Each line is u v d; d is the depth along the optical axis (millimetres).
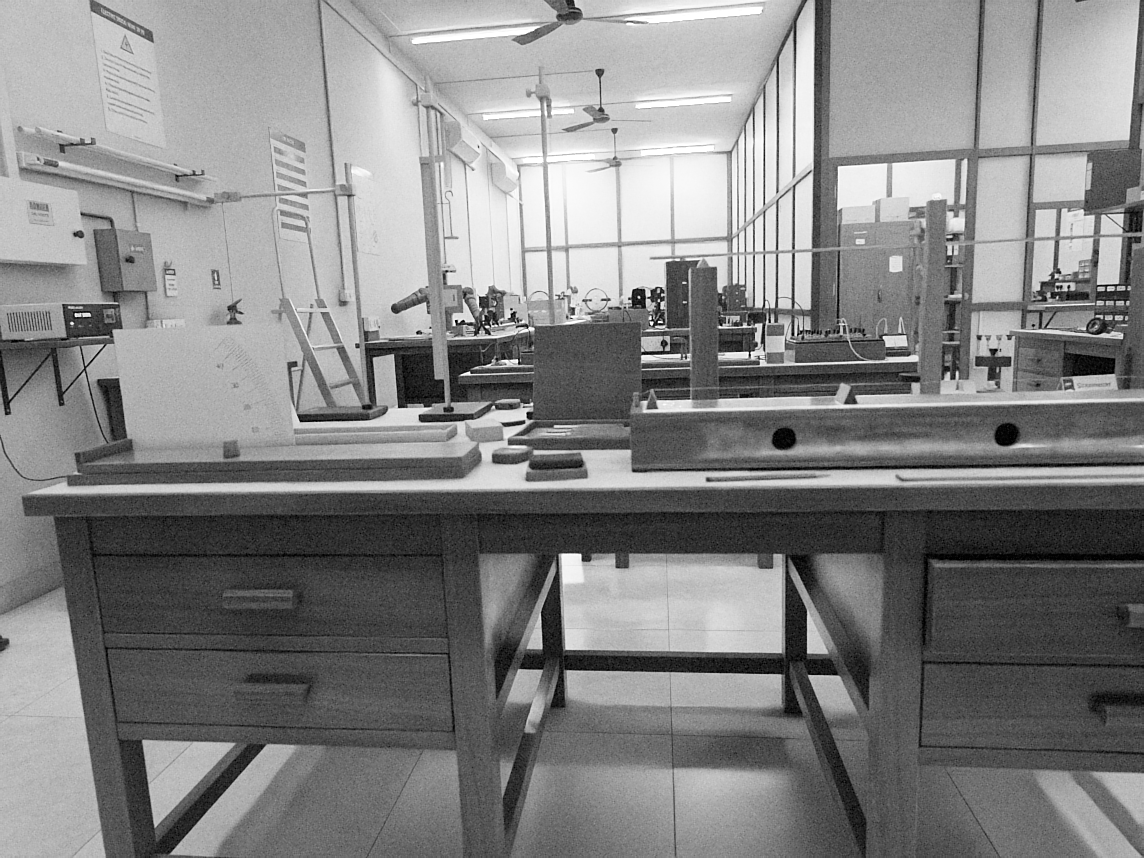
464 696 1121
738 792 1603
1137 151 4485
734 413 1070
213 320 4154
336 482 1122
